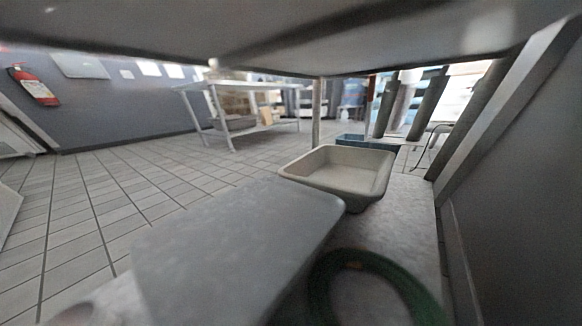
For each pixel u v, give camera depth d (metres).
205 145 2.073
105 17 0.136
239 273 0.232
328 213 0.338
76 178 1.301
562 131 0.313
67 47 0.179
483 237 0.405
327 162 0.850
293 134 2.466
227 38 0.195
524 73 0.439
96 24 0.146
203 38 0.191
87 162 1.688
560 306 0.216
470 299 0.358
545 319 0.225
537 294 0.246
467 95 2.119
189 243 0.287
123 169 1.436
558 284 0.227
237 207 0.378
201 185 1.074
